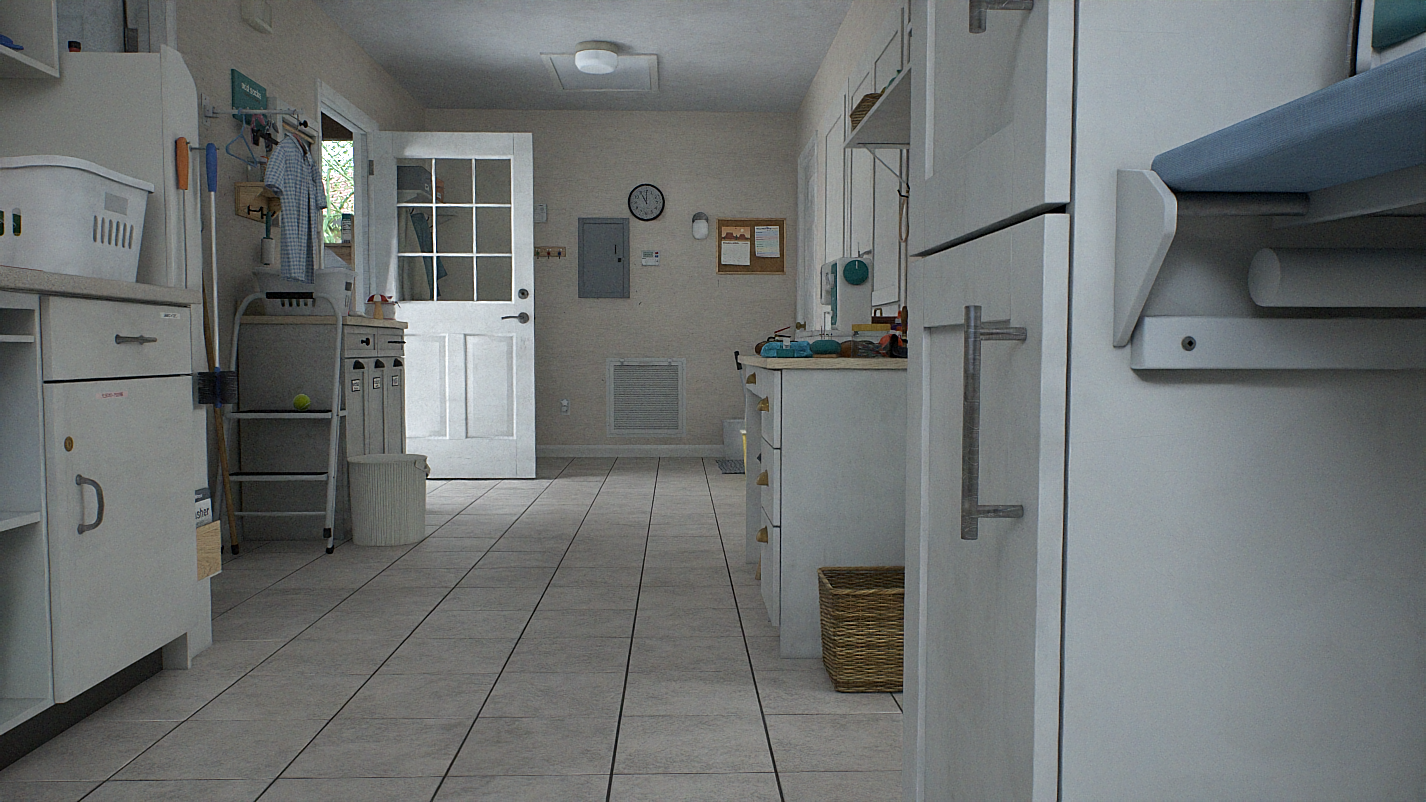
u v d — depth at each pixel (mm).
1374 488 726
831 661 2387
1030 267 737
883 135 3468
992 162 826
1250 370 718
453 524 4593
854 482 2589
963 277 909
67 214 2085
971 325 741
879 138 3518
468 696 2325
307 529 4199
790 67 6198
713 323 7441
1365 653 733
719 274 7422
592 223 7338
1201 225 711
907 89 2854
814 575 2599
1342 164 559
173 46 3611
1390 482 727
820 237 6159
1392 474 726
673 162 7364
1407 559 730
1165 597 726
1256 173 588
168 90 2482
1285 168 572
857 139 3535
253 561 3790
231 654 2639
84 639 2037
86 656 2044
